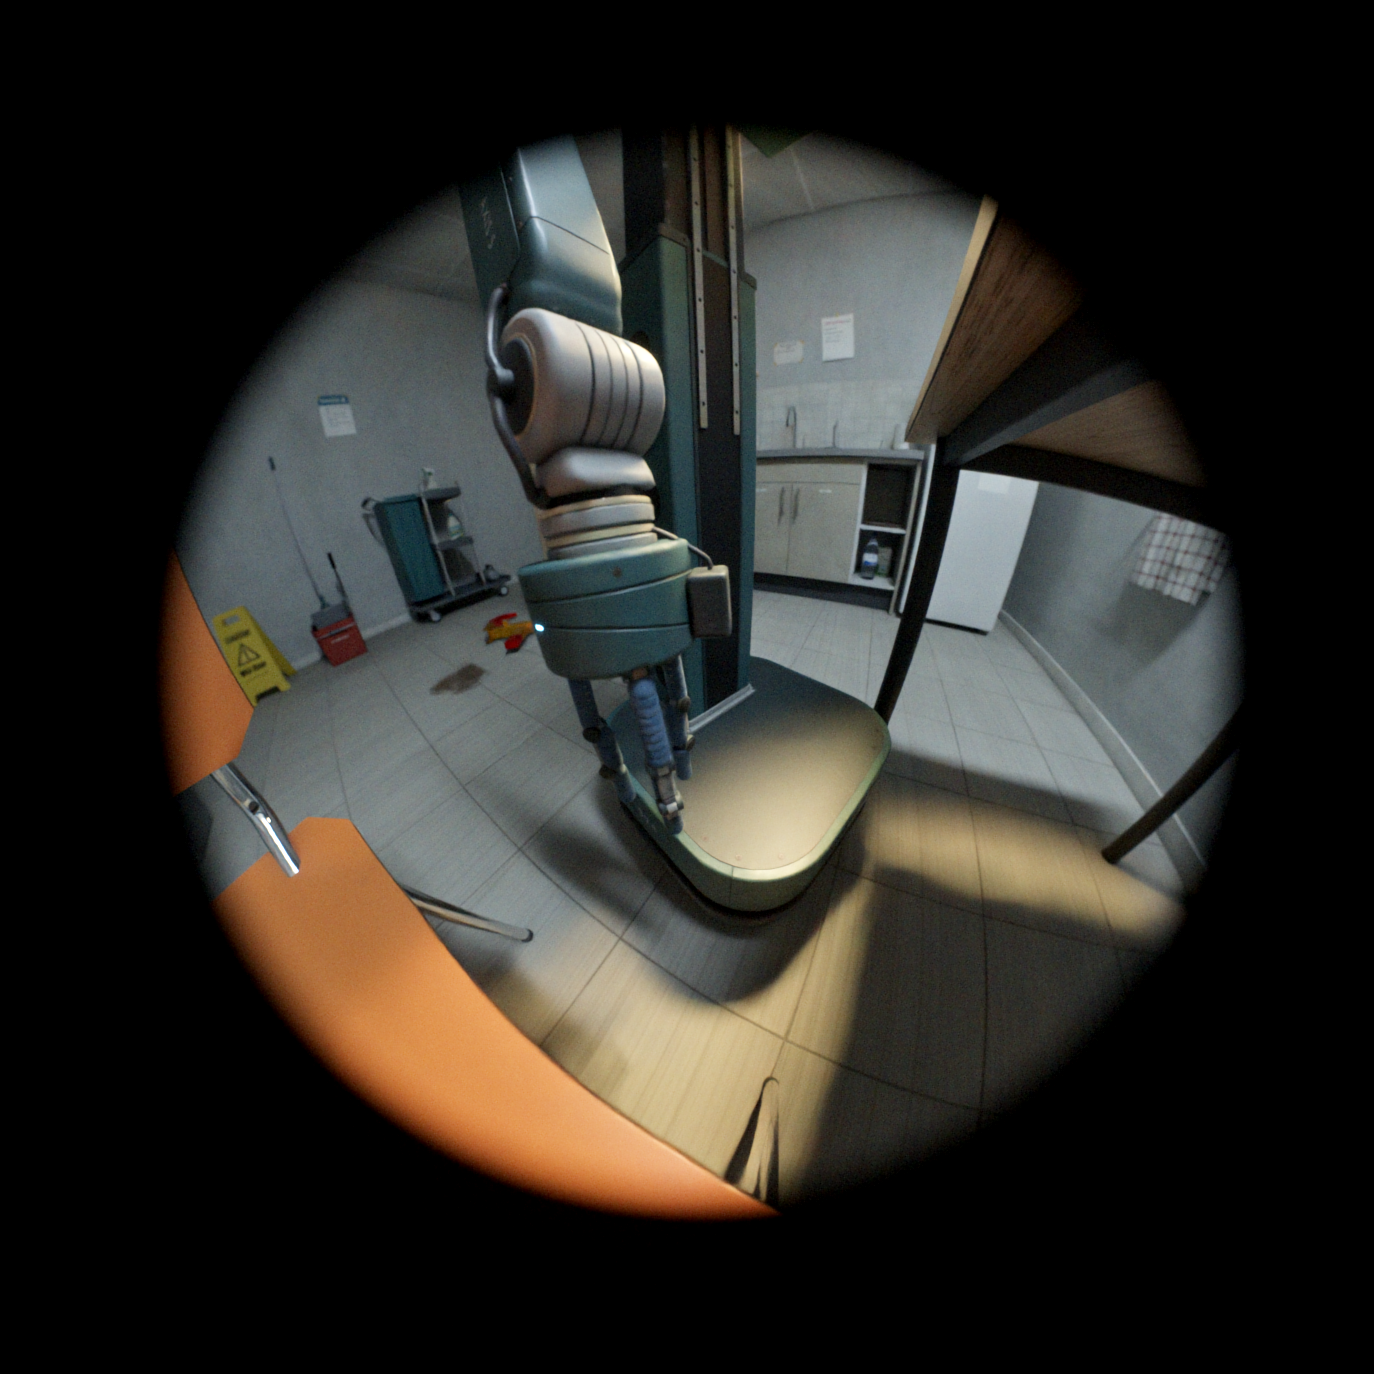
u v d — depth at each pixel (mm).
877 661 1185
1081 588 858
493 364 91
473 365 1802
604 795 682
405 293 1127
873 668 1138
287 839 113
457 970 89
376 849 497
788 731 491
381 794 632
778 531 1771
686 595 157
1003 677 1031
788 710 539
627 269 218
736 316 264
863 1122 183
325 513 1328
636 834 594
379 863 126
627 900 475
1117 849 353
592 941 411
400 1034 62
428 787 672
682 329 239
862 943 387
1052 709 826
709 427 313
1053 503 1062
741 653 528
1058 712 807
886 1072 228
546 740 849
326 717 925
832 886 480
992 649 1251
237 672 905
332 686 1161
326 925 89
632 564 126
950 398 186
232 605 945
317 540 1331
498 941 391
